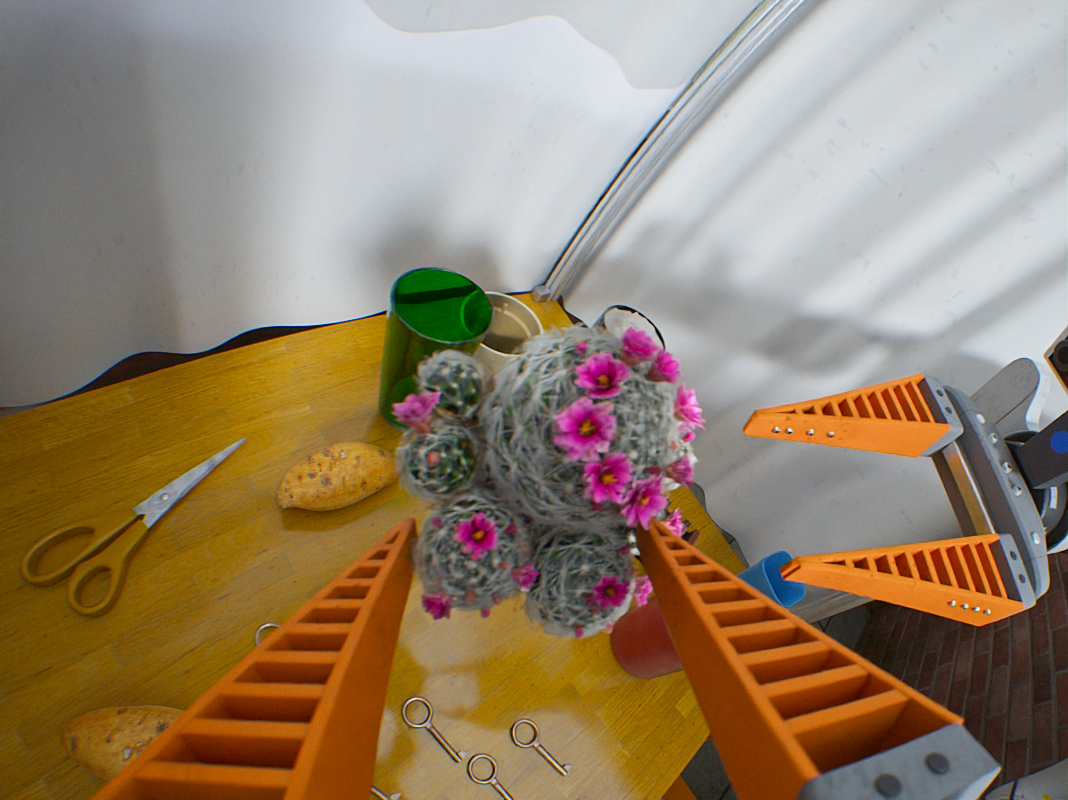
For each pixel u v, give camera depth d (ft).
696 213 1.645
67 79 0.279
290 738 0.167
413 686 1.056
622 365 0.368
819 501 1.870
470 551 0.369
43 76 0.253
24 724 0.389
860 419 0.637
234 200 0.689
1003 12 0.804
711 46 1.183
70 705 0.465
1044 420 1.274
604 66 1.069
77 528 0.561
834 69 1.152
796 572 0.510
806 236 1.492
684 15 0.987
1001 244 1.146
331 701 0.196
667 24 1.000
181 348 0.859
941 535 1.637
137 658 0.602
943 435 0.712
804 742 0.246
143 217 0.535
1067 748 2.928
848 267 1.414
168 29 0.323
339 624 0.256
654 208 1.681
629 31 0.979
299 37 0.500
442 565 0.379
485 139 1.100
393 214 1.088
